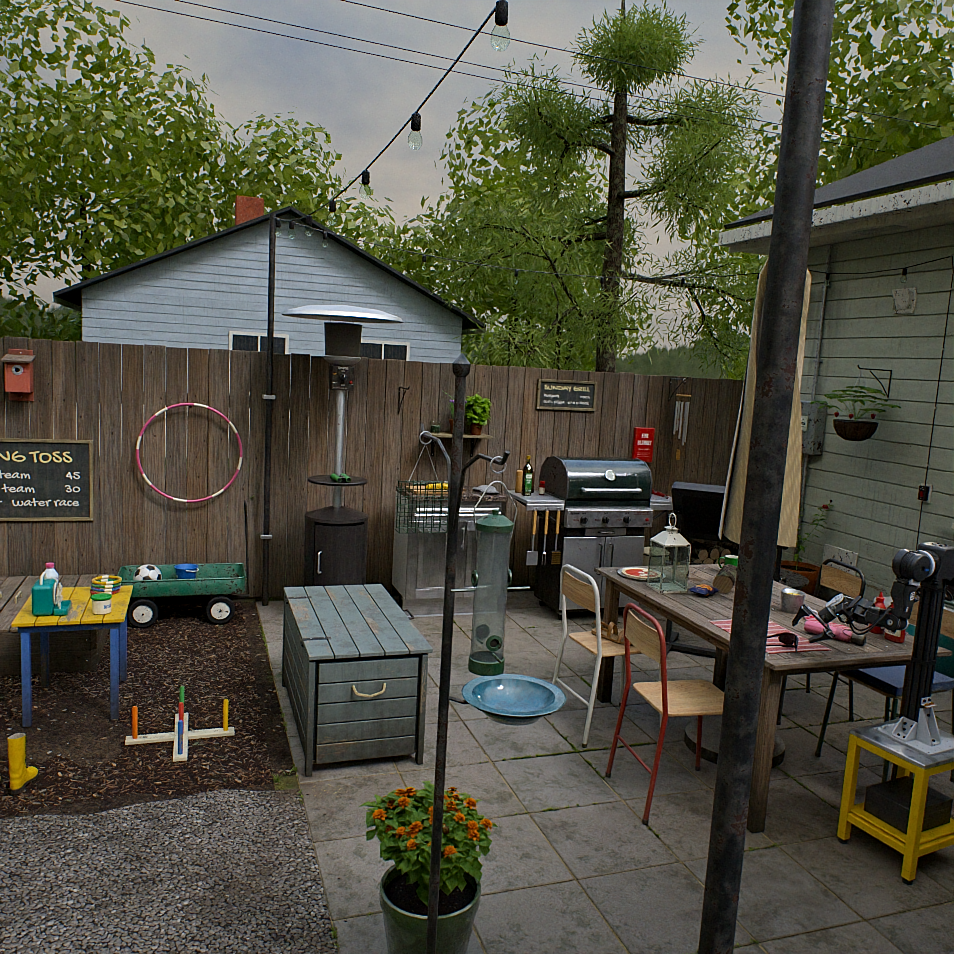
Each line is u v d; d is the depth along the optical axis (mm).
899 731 3191
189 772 3551
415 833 2298
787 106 910
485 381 6386
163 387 5634
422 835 2284
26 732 3829
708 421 7102
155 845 3013
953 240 5546
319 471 6068
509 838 3187
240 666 4787
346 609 4156
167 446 5699
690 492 5239
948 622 3876
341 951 2528
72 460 5508
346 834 3151
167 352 5609
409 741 3701
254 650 5058
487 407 6179
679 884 2958
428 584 5834
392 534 6324
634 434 6863
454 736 4037
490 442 6475
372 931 2625
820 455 6710
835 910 2862
